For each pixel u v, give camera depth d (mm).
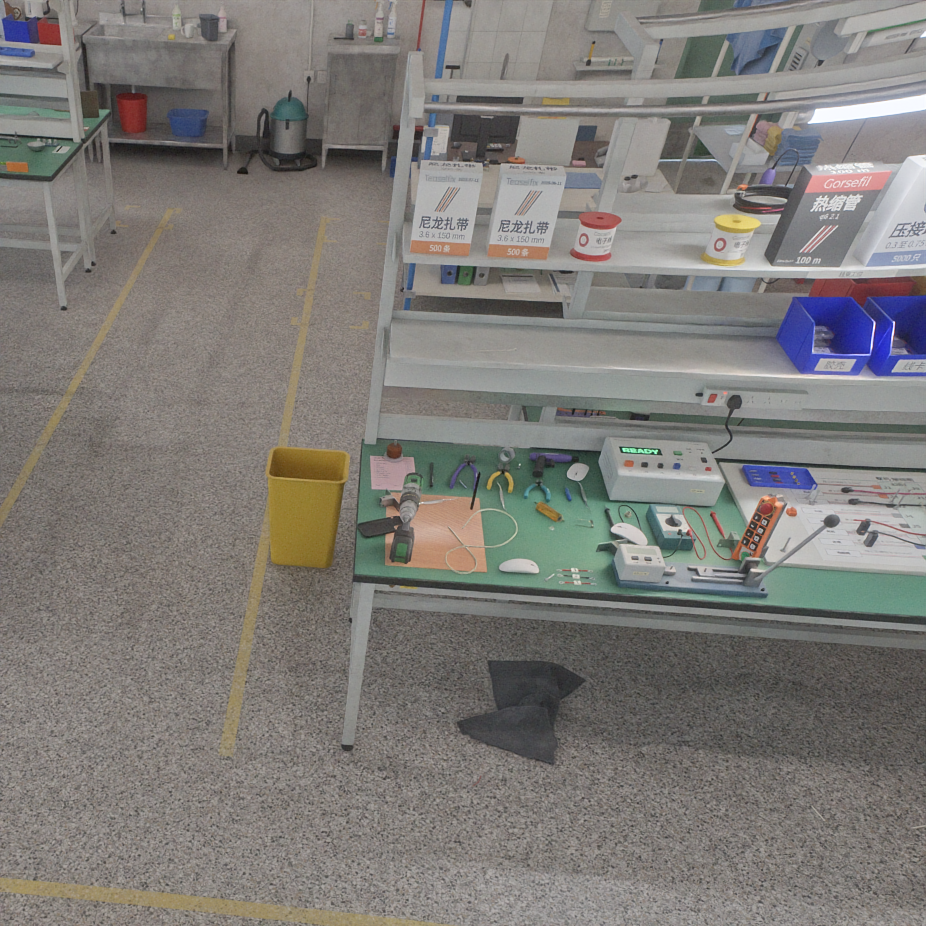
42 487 4407
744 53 5009
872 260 2423
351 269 6522
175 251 6718
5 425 4830
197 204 7486
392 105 8226
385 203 7579
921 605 2557
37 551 4030
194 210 7379
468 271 5693
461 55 7931
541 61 7913
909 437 3066
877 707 3410
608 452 2972
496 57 7918
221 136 8206
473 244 2568
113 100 8444
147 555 4027
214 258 6633
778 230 2448
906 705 3420
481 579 2618
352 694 3006
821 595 2584
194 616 3727
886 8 2594
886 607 2549
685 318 2875
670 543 2718
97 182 7846
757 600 2564
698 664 3563
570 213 5217
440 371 2959
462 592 2677
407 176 2592
